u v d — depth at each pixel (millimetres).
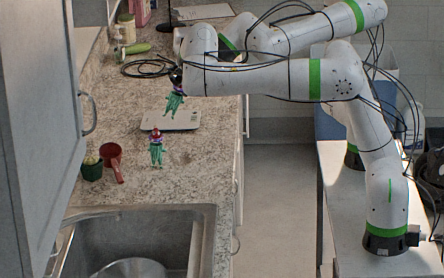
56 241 3069
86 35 4147
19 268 1843
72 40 2214
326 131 5224
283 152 5617
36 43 1902
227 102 3933
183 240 3276
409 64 5436
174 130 3721
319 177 3991
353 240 3292
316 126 5240
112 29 4702
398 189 3091
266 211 5061
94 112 2303
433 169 4812
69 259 3065
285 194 5203
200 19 4824
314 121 5500
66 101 2194
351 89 2923
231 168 3448
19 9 1763
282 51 3287
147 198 3294
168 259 3313
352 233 3329
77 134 2309
